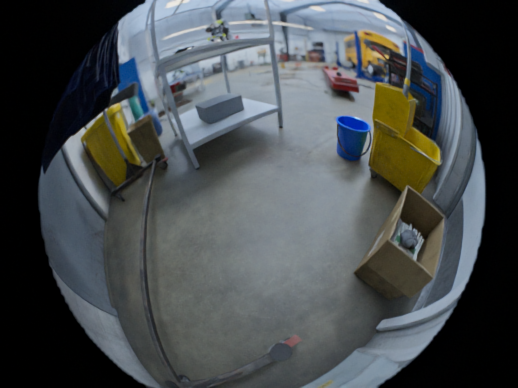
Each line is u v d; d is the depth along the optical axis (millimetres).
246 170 1164
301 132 1450
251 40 825
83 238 555
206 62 9309
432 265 261
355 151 1036
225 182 1109
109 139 953
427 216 417
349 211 823
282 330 488
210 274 693
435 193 705
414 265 287
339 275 610
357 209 822
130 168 1094
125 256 771
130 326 430
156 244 828
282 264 694
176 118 926
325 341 415
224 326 517
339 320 469
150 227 921
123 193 1248
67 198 451
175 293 625
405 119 513
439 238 299
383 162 789
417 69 422
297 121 1628
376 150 796
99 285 492
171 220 943
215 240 819
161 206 1040
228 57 9961
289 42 11411
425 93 931
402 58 486
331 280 603
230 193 1032
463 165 308
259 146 1359
